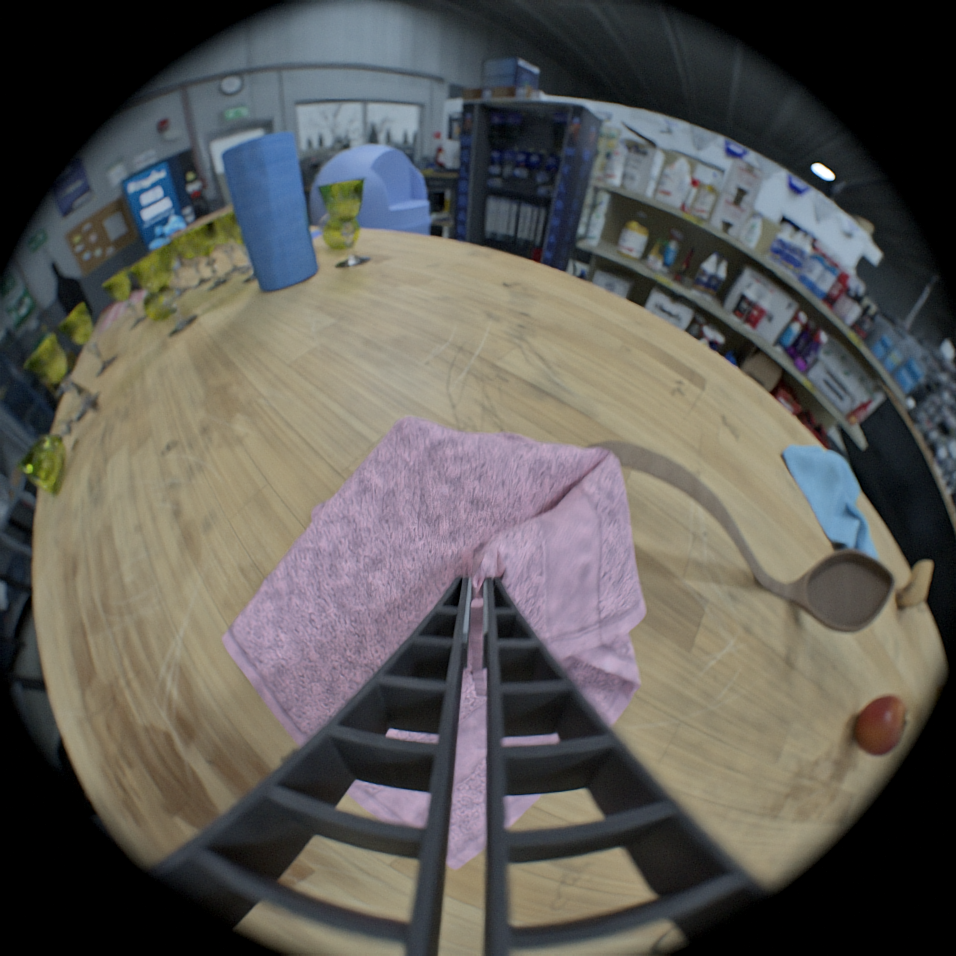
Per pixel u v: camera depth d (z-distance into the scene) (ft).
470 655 0.361
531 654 0.184
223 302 1.113
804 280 2.057
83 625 0.266
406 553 0.425
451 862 0.207
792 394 3.710
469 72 6.665
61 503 0.408
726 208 2.311
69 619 0.249
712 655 0.418
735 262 3.355
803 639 0.403
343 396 0.711
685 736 0.333
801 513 0.622
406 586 0.401
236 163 0.495
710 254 3.618
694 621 0.460
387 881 0.171
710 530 0.574
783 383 3.872
